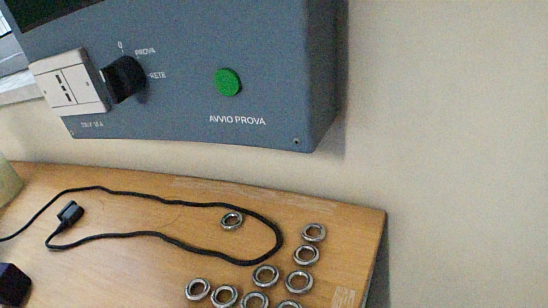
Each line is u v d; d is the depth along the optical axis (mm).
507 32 178
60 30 207
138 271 357
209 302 325
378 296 571
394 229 418
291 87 214
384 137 309
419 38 212
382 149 322
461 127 265
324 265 344
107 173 500
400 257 461
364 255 349
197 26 187
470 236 374
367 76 259
